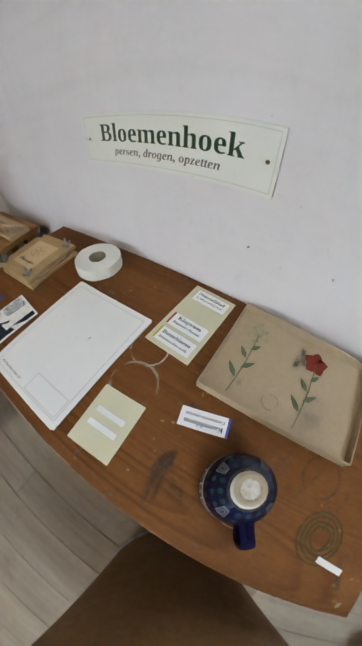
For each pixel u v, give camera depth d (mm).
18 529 761
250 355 461
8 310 527
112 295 559
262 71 203
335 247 337
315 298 430
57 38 247
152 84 287
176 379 432
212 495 262
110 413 387
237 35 172
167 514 295
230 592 332
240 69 214
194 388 422
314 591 201
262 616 261
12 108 459
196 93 272
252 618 232
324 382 423
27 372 426
